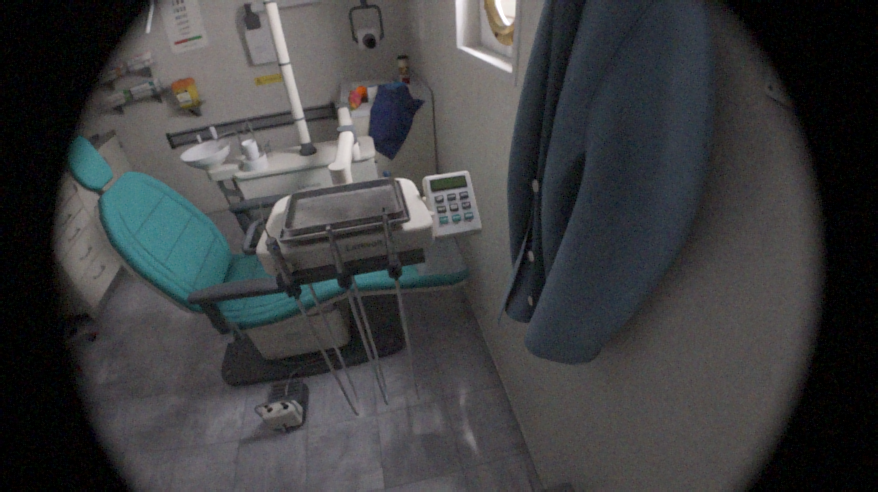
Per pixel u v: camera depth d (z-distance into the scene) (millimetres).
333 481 1222
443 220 878
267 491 1189
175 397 1494
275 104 2418
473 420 1389
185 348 1720
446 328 1761
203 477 1217
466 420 1391
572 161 414
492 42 1131
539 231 521
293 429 1383
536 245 536
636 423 598
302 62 2285
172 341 1758
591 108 375
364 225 762
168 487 1169
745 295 353
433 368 1587
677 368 480
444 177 908
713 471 417
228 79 2227
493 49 1137
